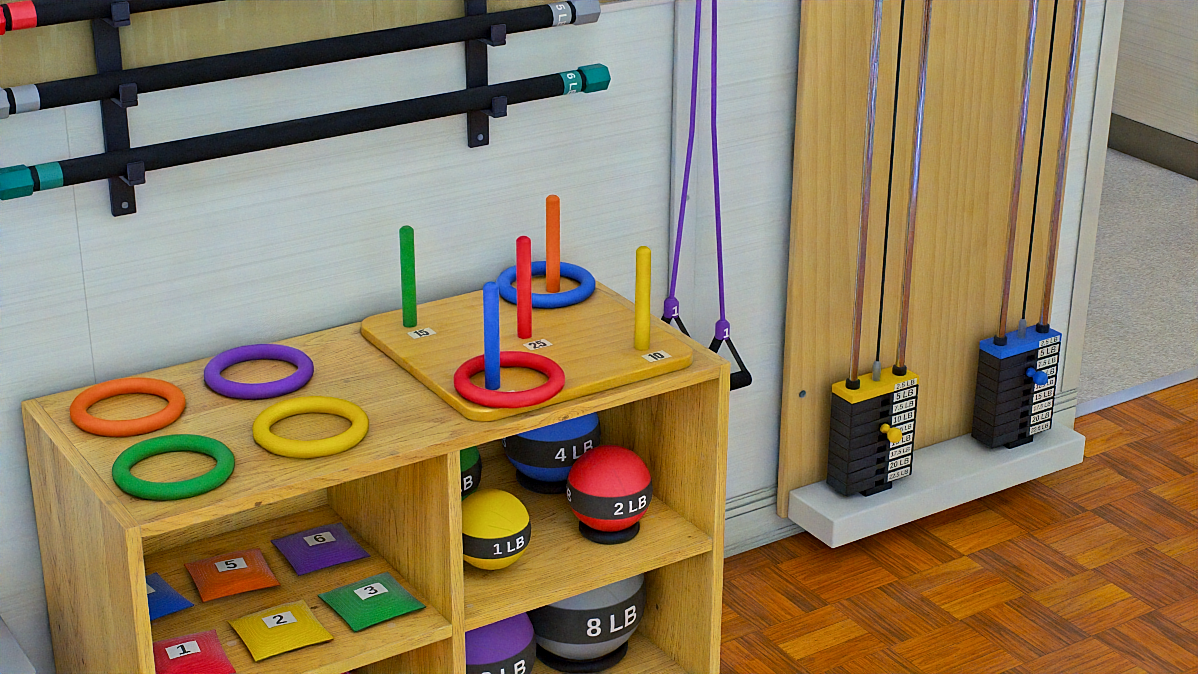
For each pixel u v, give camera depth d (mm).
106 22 2467
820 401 3373
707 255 3167
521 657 2804
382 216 2806
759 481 3417
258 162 2668
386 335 2739
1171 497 3629
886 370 3372
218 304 2712
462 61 2787
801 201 3184
